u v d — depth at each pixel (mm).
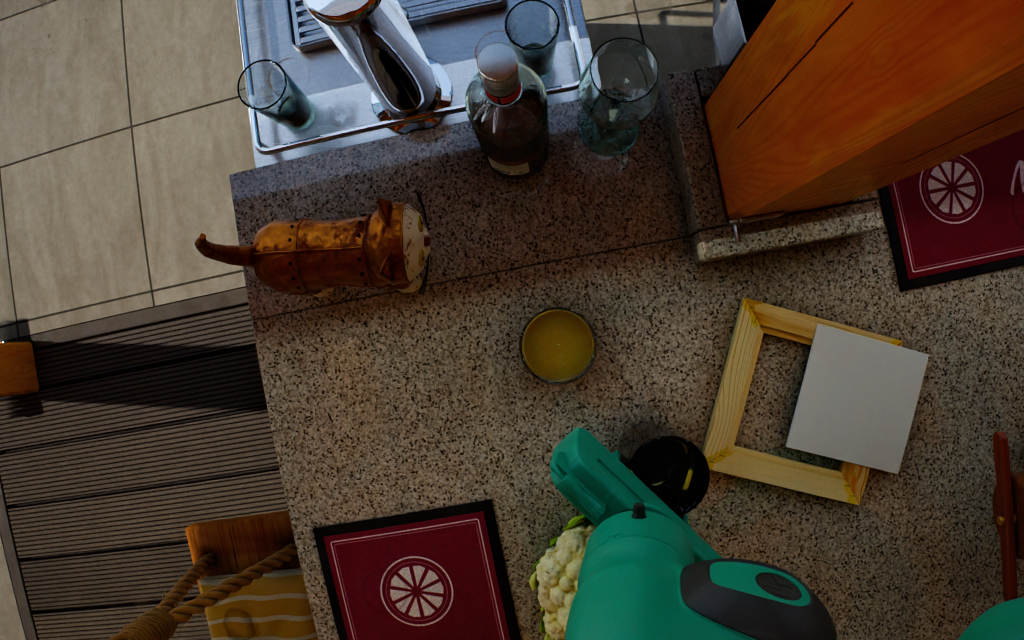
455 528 858
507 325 860
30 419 1851
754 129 634
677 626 435
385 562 862
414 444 865
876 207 780
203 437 1826
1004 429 833
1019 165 828
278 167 872
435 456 863
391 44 723
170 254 1829
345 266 724
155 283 1831
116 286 1836
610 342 855
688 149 789
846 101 436
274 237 720
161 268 1830
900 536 839
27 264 1849
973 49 292
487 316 861
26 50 1851
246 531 1190
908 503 839
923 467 838
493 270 860
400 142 865
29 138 1849
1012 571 717
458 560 858
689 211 821
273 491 1818
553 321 803
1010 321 833
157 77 1832
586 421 856
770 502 847
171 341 1831
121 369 1836
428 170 864
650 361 853
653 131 852
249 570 1055
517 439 859
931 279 834
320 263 723
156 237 1831
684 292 851
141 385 1834
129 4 1836
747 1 696
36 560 1851
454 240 862
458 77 977
